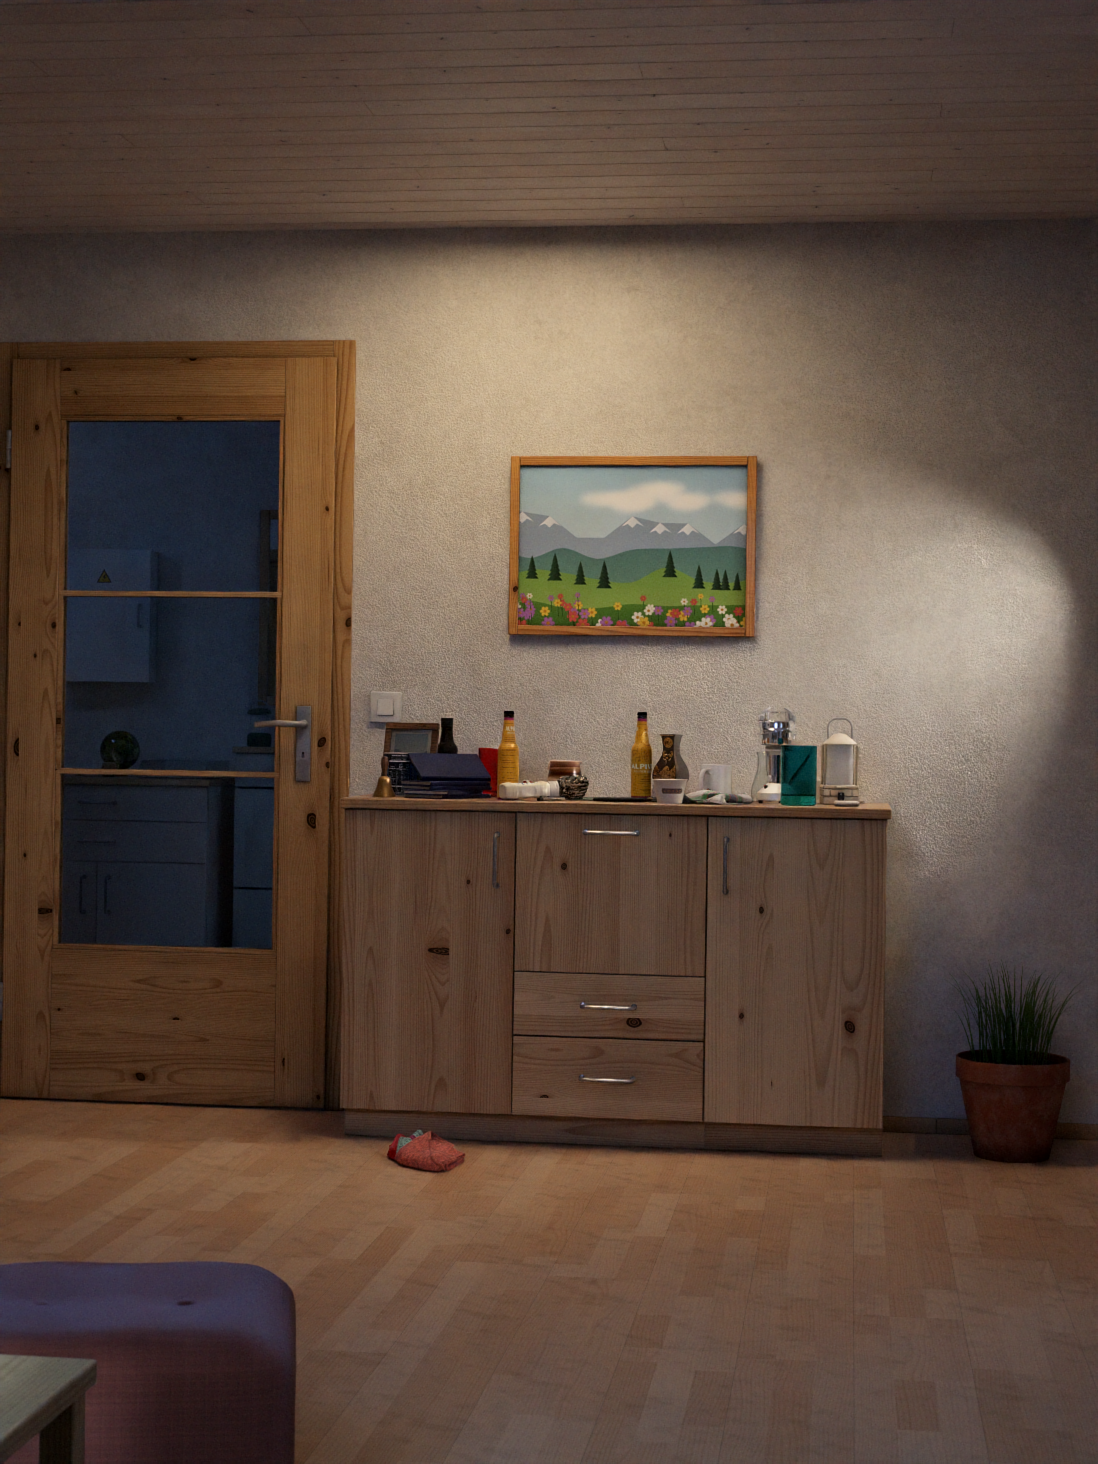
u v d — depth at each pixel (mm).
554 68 4632
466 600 6114
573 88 4774
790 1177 5327
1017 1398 3581
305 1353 3772
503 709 6100
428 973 5686
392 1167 5372
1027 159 5305
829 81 4695
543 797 5686
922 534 5953
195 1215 4816
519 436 6096
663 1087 5607
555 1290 4220
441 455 6124
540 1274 4342
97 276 6254
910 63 4561
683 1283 4289
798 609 5995
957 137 5119
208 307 6211
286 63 4627
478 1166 5401
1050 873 5907
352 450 6143
